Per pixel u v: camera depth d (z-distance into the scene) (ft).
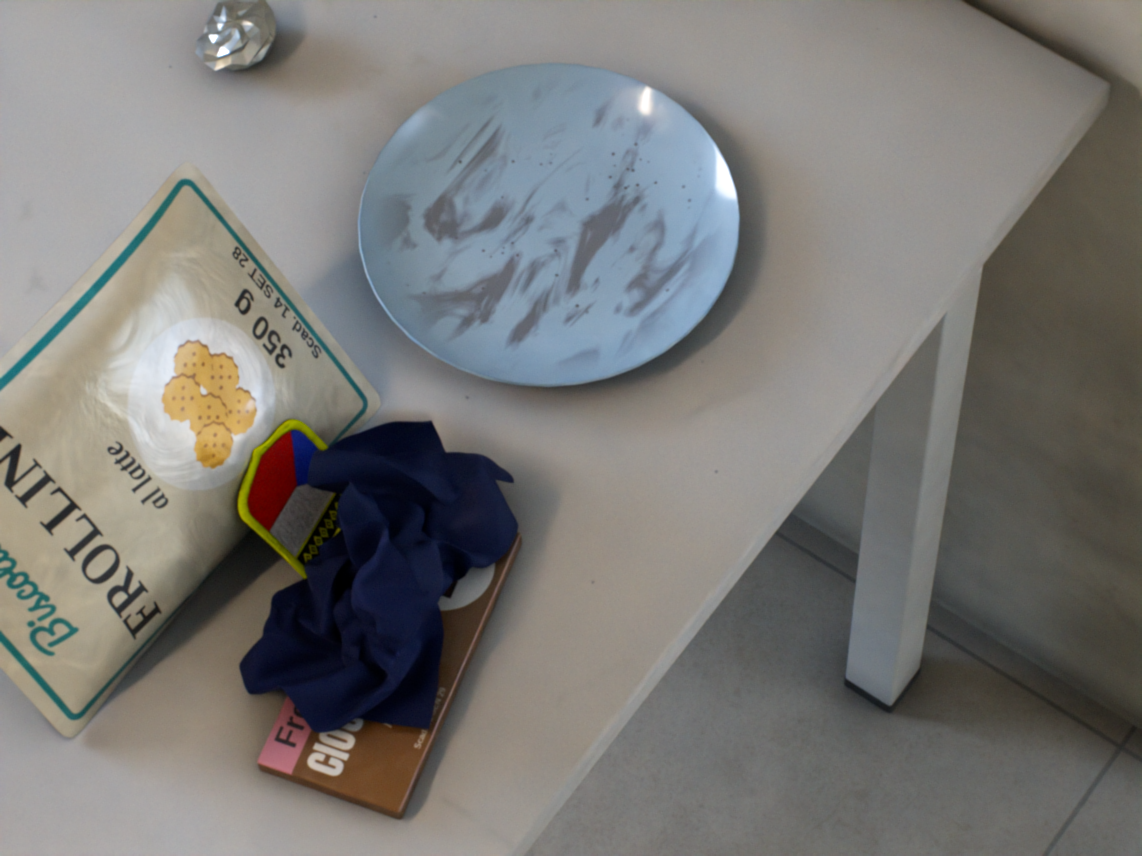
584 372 5.575
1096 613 7.603
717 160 5.769
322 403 5.488
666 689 8.001
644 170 5.803
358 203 5.810
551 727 5.318
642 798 7.866
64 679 5.285
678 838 7.815
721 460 5.544
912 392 6.652
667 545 5.470
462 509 5.406
